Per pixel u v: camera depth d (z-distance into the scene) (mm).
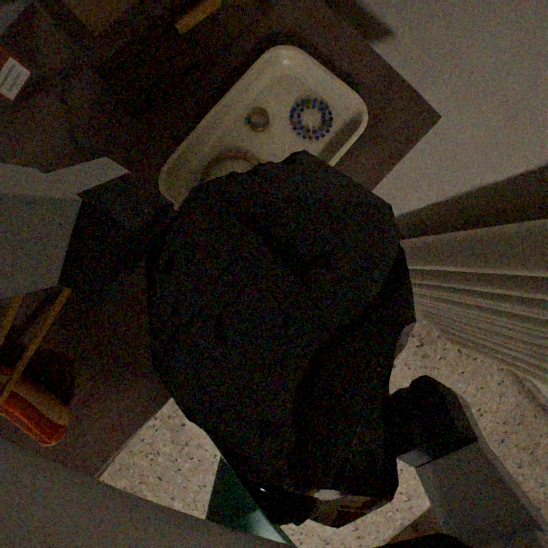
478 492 56
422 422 66
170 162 267
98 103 283
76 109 283
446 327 1049
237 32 279
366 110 270
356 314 62
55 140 284
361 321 62
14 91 260
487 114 429
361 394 60
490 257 529
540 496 1282
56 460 306
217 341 51
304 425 51
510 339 699
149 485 1203
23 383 276
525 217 534
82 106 283
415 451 63
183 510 1216
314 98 284
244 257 58
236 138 285
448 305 859
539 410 1248
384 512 1252
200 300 52
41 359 298
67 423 274
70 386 301
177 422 1188
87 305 297
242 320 55
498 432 1247
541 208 485
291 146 287
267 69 276
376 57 290
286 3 283
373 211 71
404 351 1202
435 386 68
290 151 287
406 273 71
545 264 407
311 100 285
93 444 306
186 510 1217
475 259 573
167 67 256
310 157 75
